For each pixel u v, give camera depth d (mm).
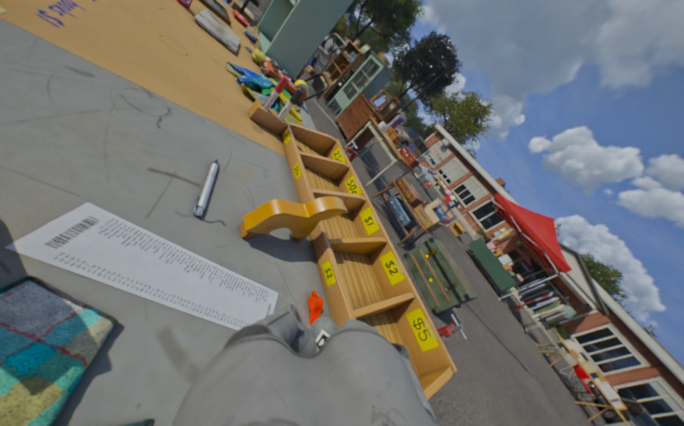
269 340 82
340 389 69
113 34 393
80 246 199
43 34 295
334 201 382
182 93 436
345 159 725
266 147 552
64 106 260
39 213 193
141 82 373
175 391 189
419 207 3050
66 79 282
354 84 4752
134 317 197
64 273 183
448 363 409
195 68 528
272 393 63
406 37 29392
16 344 144
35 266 174
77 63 307
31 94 243
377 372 72
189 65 516
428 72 33039
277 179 501
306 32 1034
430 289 2580
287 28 996
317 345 166
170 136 350
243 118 553
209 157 385
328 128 4074
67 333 160
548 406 3729
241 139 491
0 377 133
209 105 479
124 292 202
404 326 475
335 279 382
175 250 255
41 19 306
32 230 184
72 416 147
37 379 140
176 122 377
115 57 364
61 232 195
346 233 565
